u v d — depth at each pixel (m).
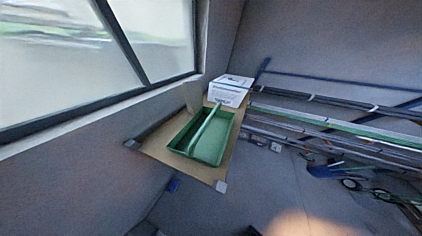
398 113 0.859
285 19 0.837
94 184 0.372
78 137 0.263
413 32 0.672
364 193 1.560
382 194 1.354
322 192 1.538
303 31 0.852
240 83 0.675
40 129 0.238
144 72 0.403
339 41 0.822
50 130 0.241
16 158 0.192
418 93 0.885
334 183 1.656
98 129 0.297
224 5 0.589
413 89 0.862
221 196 1.424
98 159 0.340
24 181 0.215
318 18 0.772
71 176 0.291
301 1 0.741
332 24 0.769
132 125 0.401
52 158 0.237
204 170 0.364
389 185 1.680
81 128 0.260
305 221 1.264
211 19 0.539
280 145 2.159
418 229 1.255
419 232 1.242
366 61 0.852
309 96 1.006
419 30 0.659
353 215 1.338
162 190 1.355
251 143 2.251
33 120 0.226
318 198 1.472
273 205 1.375
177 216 1.234
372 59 0.831
